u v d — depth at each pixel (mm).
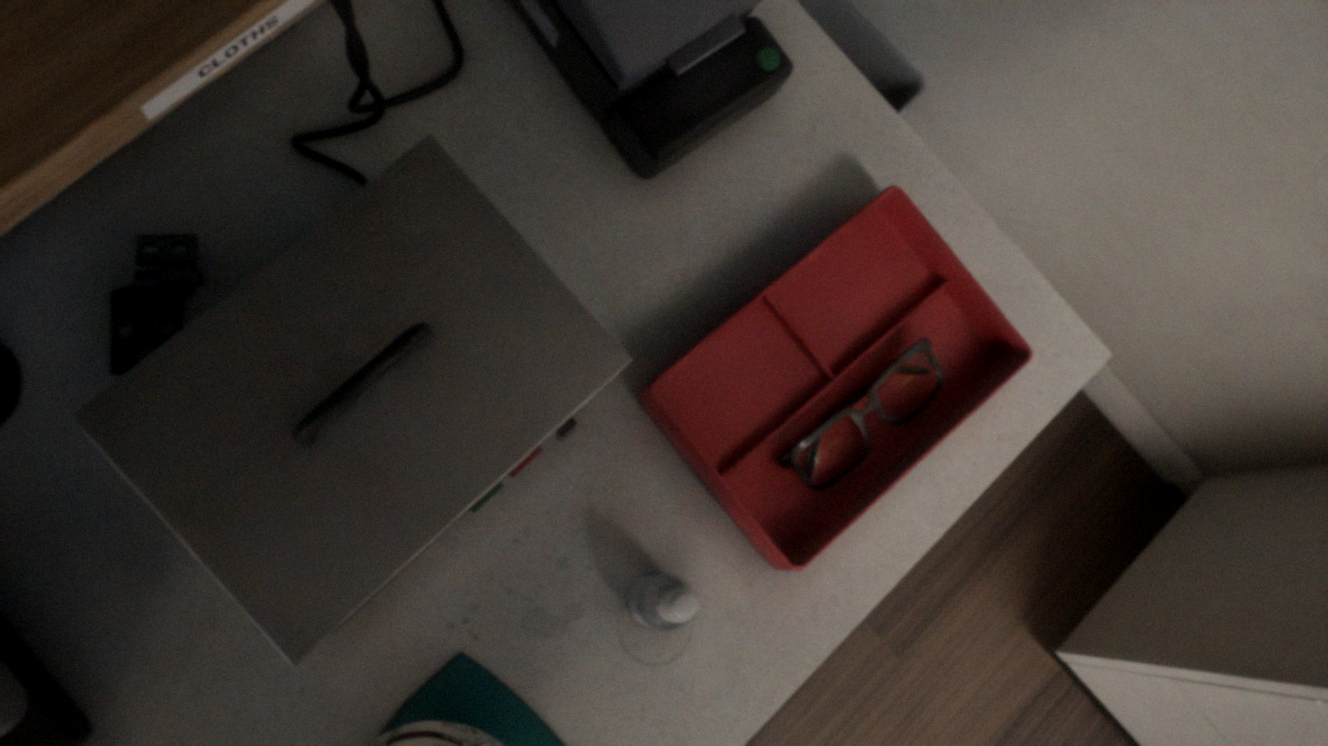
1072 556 1884
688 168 886
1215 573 1588
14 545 752
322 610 617
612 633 815
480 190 673
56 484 763
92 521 764
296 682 771
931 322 894
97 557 761
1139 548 1909
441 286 659
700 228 879
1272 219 1391
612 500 831
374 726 775
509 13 880
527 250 672
